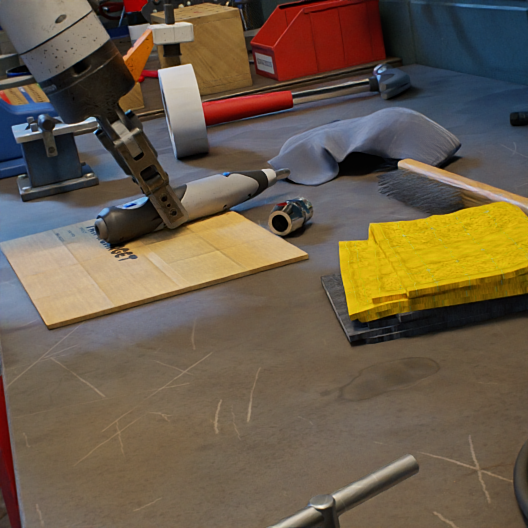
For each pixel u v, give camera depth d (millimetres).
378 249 790
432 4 1711
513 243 729
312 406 628
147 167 1056
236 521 522
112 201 1213
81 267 967
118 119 978
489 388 612
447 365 650
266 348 724
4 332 847
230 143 1415
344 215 999
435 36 1729
